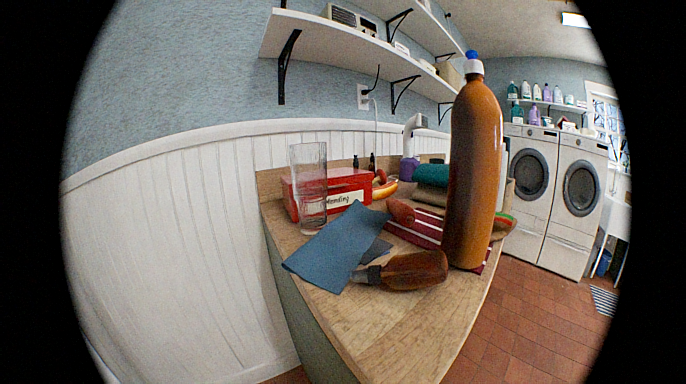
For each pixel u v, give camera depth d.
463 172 0.186
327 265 0.252
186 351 0.435
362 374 0.115
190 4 0.251
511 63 1.416
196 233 0.462
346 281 0.219
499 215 0.248
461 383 0.576
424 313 0.161
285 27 0.344
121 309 0.236
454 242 0.210
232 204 0.529
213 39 0.358
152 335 0.330
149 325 0.327
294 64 0.552
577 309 0.432
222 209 0.510
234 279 0.566
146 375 0.258
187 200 0.429
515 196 1.357
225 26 0.366
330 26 0.370
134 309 0.285
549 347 0.418
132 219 0.295
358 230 0.343
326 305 0.185
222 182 0.496
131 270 0.291
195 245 0.462
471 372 0.609
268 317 0.677
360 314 0.171
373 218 0.407
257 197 0.580
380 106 0.833
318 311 0.180
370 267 0.206
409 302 0.179
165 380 0.333
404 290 0.198
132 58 0.178
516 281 1.106
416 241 0.295
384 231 0.350
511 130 1.270
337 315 0.171
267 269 0.645
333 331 0.154
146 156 0.304
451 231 0.214
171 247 0.404
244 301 0.600
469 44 1.563
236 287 0.574
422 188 0.501
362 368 0.116
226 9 0.343
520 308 0.838
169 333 0.389
